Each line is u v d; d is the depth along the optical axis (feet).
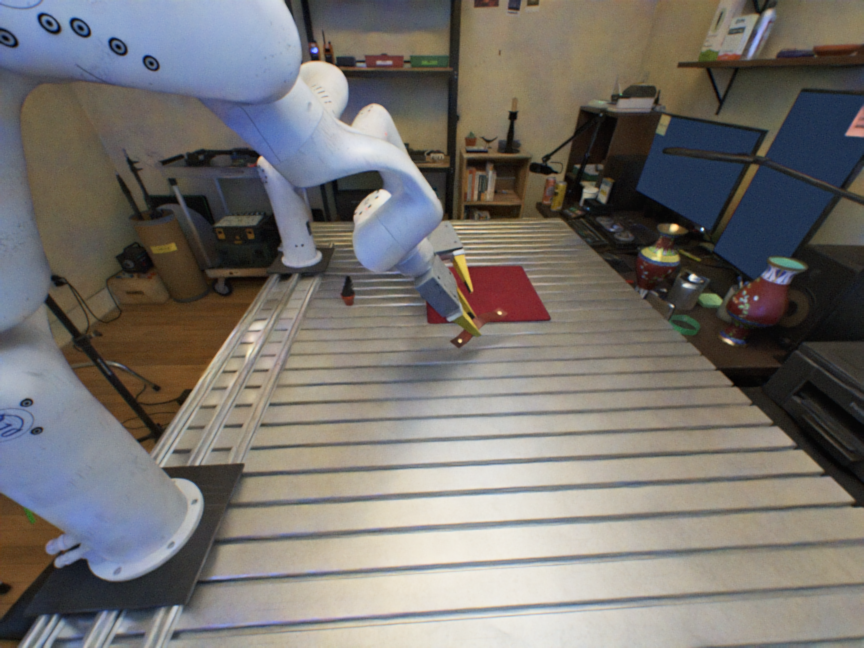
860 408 2.381
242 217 8.243
